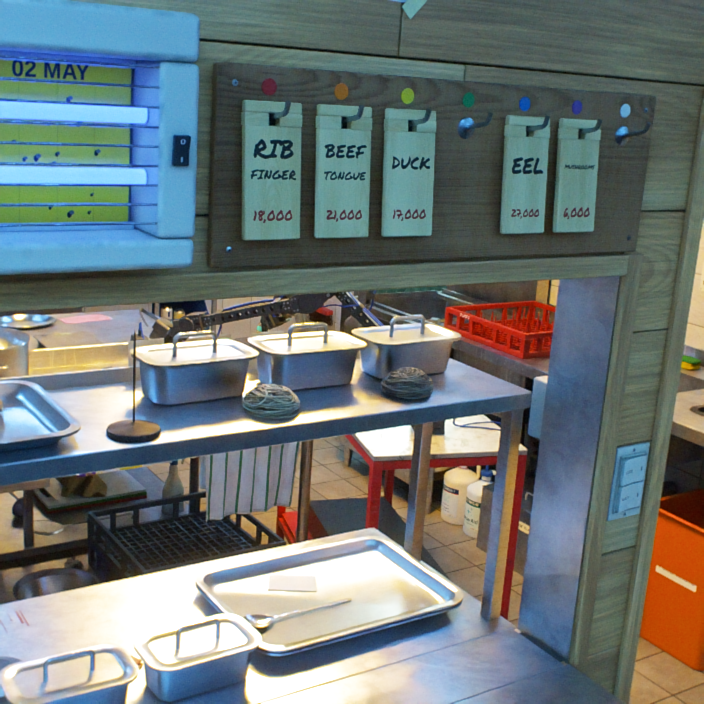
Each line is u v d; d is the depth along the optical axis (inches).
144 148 38.53
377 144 45.64
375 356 64.05
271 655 60.52
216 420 54.63
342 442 194.68
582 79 52.03
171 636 58.59
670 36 54.64
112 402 56.43
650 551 64.33
